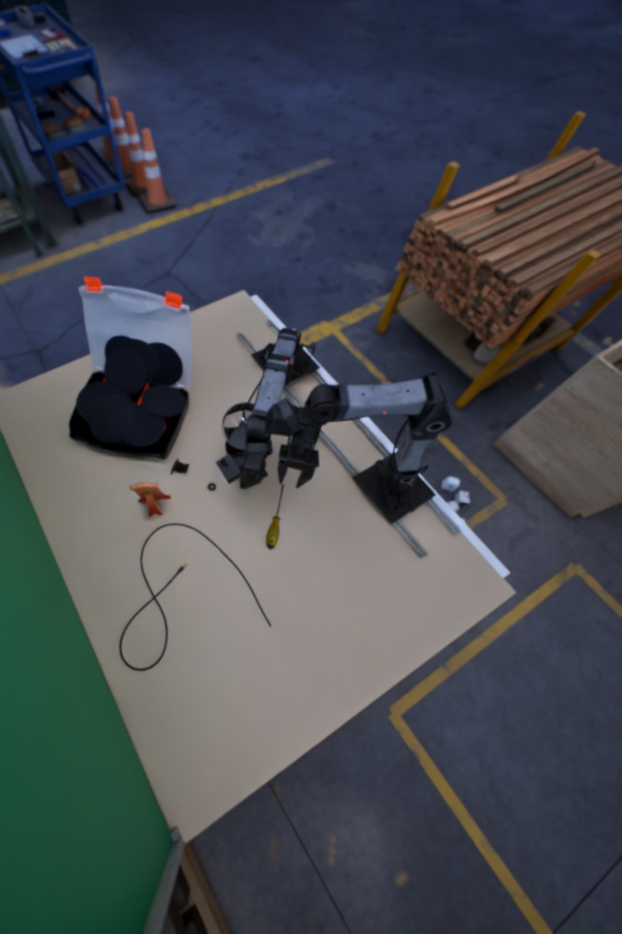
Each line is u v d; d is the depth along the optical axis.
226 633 1.012
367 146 3.475
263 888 1.369
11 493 1.034
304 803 1.471
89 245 2.876
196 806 0.858
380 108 3.772
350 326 2.530
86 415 1.187
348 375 2.356
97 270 2.759
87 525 1.138
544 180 1.871
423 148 3.462
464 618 1.029
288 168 3.321
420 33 4.540
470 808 1.465
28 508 1.108
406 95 3.887
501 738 1.561
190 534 1.126
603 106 3.797
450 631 1.015
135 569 1.083
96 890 0.504
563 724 1.582
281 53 4.300
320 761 1.527
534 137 3.546
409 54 4.295
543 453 1.876
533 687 1.639
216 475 1.208
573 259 1.634
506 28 4.607
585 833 1.435
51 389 1.350
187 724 0.925
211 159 3.379
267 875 1.383
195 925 1.177
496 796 1.481
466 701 1.616
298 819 1.450
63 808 0.530
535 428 1.849
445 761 1.528
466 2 4.959
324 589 1.060
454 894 1.363
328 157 3.396
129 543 1.115
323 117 3.695
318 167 3.327
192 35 4.504
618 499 1.685
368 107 3.780
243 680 0.965
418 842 1.423
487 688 1.637
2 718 0.508
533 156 3.409
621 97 3.877
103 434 1.170
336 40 4.452
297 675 0.970
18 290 2.670
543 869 1.392
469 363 2.165
